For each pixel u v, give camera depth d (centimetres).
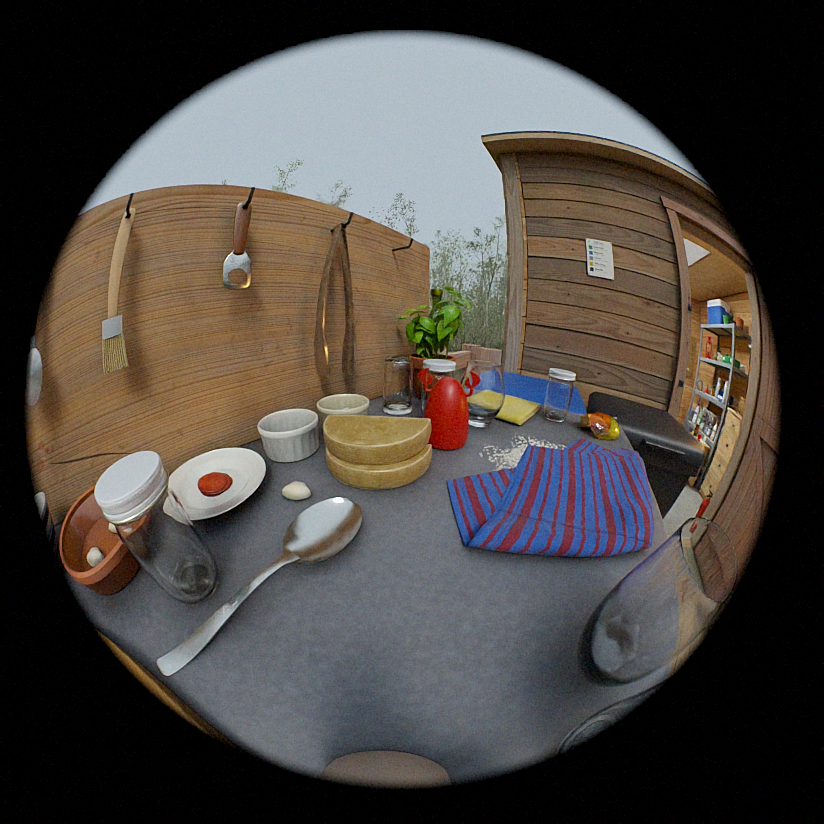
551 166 62.1
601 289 77.9
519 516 19.4
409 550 17.2
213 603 9.1
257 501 20.9
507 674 6.5
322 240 33.3
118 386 13.6
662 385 67.6
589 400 82.8
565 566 13.6
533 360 112.0
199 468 22.4
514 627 9.8
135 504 5.6
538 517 18.8
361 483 24.2
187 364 22.1
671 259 42.0
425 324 49.1
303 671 6.7
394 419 28.5
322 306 33.9
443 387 31.6
